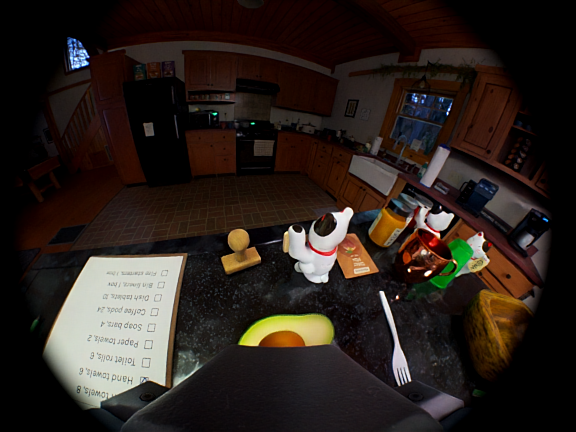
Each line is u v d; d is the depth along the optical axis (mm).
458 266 180
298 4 838
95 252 177
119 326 109
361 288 216
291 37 1575
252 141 2326
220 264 226
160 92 1293
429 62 777
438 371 94
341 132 2310
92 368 59
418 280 194
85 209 1364
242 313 170
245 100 2324
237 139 2217
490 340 68
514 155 403
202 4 770
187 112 1993
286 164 2880
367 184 1661
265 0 805
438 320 157
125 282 156
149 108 1350
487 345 69
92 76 774
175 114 1552
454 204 826
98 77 830
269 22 1223
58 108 1508
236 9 938
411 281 207
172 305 154
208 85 1720
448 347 116
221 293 188
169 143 1754
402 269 219
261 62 1748
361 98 1943
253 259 225
